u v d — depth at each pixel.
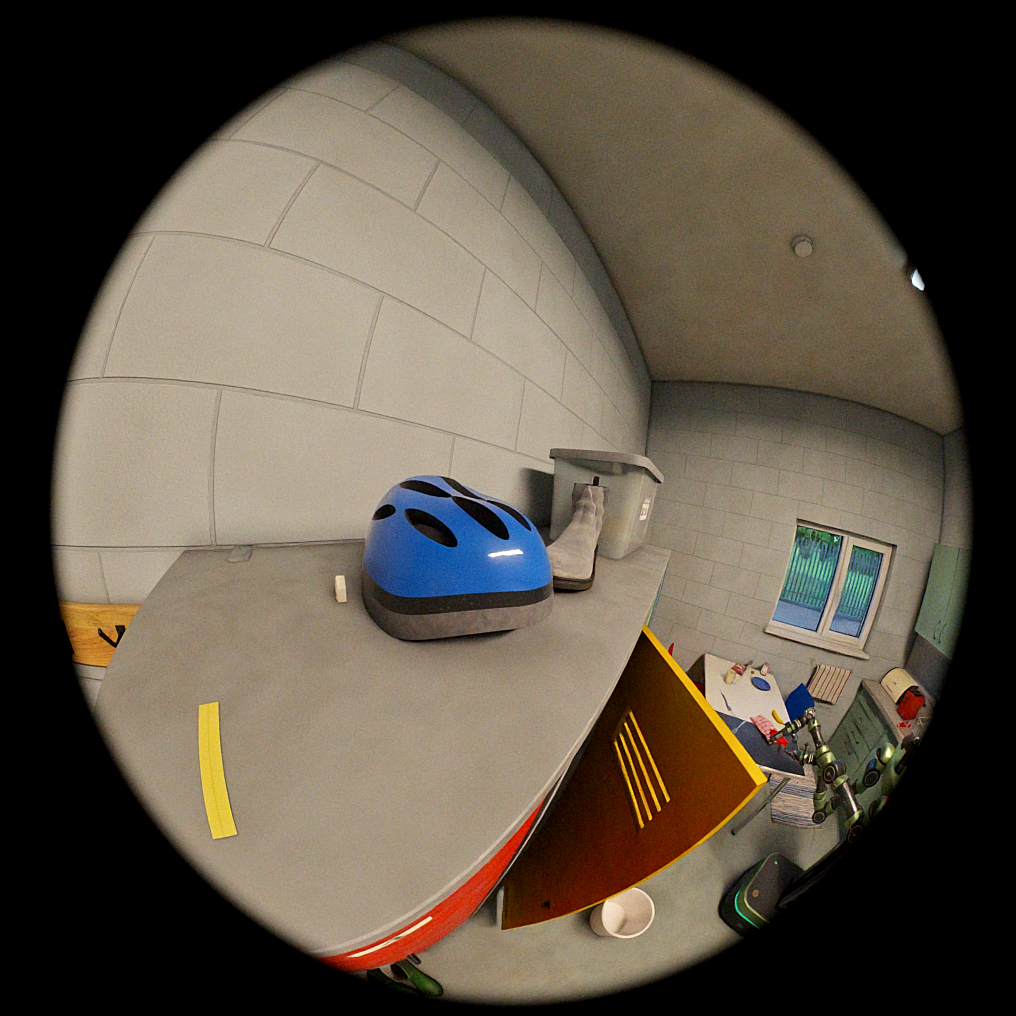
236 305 0.165
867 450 0.788
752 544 1.575
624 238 0.770
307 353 0.273
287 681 0.107
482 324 0.520
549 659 0.198
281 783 0.051
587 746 0.376
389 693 0.131
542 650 0.210
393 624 0.187
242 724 0.064
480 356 0.539
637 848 0.139
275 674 0.107
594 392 1.068
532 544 0.216
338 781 0.066
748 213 0.359
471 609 0.181
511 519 0.220
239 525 0.242
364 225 0.256
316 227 0.201
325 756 0.075
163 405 0.121
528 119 0.300
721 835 0.569
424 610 0.180
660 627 2.099
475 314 0.497
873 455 0.744
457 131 0.259
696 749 0.149
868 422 0.748
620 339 1.278
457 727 0.119
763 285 0.640
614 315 1.163
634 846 0.145
